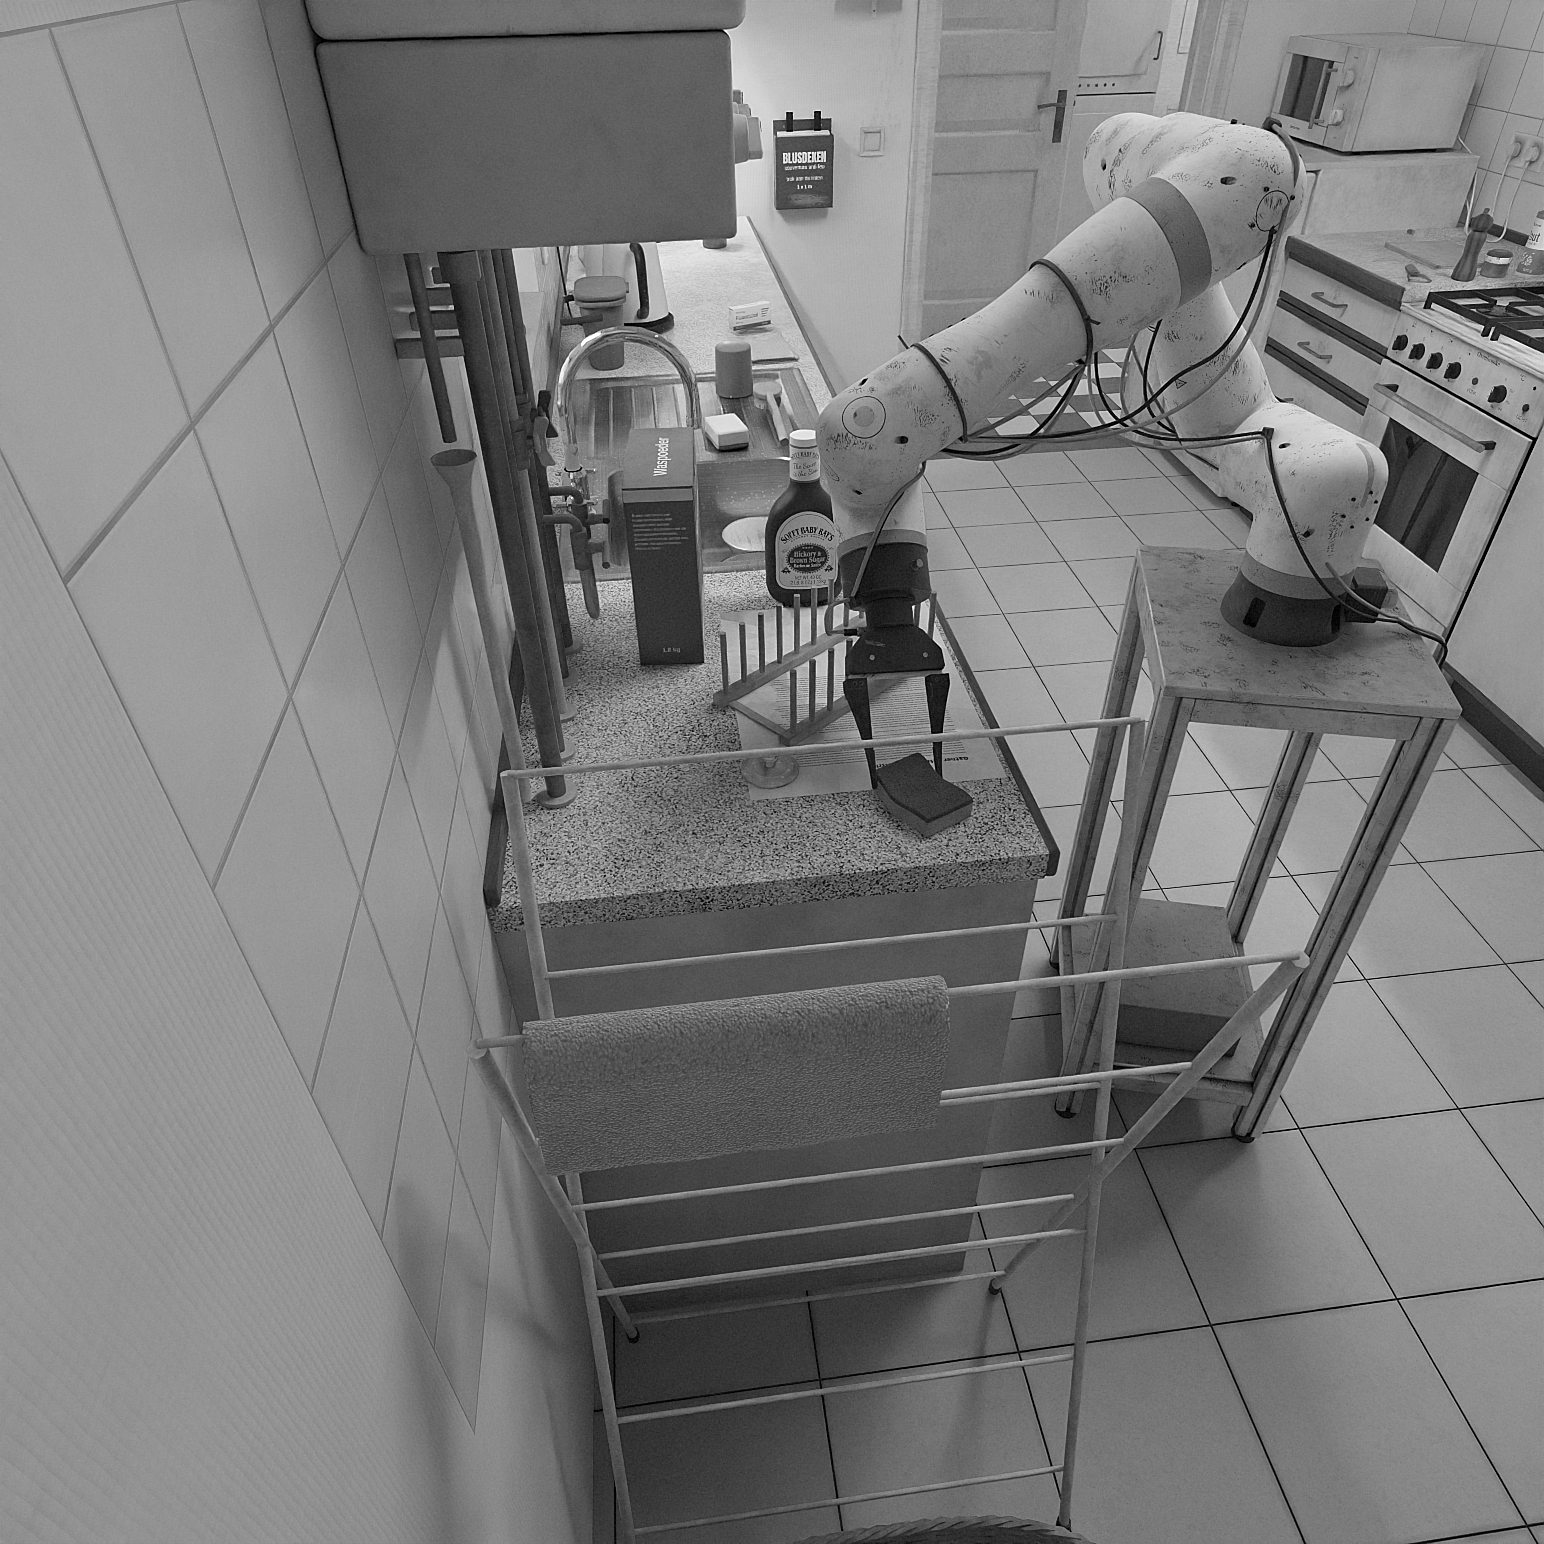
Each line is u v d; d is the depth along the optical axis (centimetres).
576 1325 144.6
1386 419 289.5
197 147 52.0
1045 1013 208.5
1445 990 211.4
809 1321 163.4
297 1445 50.2
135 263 44.5
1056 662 306.0
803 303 379.0
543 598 123.0
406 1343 68.4
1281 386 338.1
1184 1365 157.7
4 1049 31.7
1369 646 138.9
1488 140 320.8
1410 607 287.3
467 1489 80.2
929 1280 155.7
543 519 125.7
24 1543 30.7
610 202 80.9
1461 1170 181.3
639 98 77.0
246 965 49.3
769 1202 149.5
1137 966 184.9
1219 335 131.5
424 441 98.0
